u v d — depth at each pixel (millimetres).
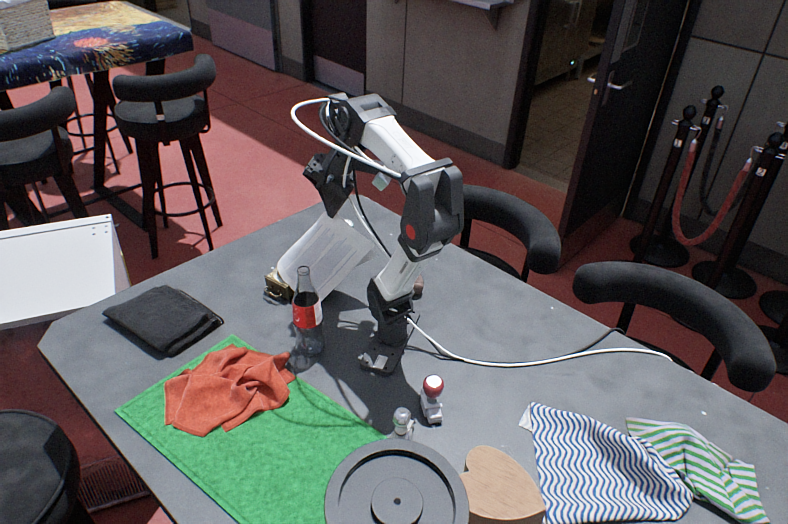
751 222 2963
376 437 1052
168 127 2678
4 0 2498
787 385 2602
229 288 1372
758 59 2861
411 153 966
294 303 1132
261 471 989
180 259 3129
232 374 1132
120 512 1994
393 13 4304
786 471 1043
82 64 2639
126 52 2756
